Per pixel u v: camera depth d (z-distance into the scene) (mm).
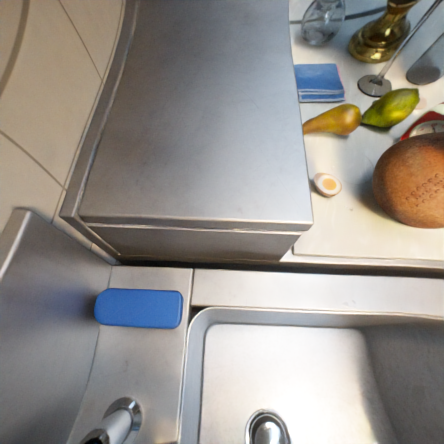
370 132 535
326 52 646
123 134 340
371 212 456
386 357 566
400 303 391
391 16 593
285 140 338
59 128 293
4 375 221
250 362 617
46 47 281
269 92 377
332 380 602
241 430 561
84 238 361
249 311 402
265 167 320
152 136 339
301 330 648
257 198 302
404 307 388
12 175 233
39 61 270
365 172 492
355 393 593
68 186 308
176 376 348
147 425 325
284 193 305
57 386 282
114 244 378
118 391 339
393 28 603
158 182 309
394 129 540
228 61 406
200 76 390
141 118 352
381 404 587
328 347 632
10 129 233
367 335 630
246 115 356
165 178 312
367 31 621
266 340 638
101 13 393
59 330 275
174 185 308
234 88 379
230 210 295
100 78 382
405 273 472
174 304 339
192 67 399
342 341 638
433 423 490
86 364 335
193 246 373
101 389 340
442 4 676
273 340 638
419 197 355
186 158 325
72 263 297
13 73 243
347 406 583
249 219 290
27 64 257
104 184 307
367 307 388
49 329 259
